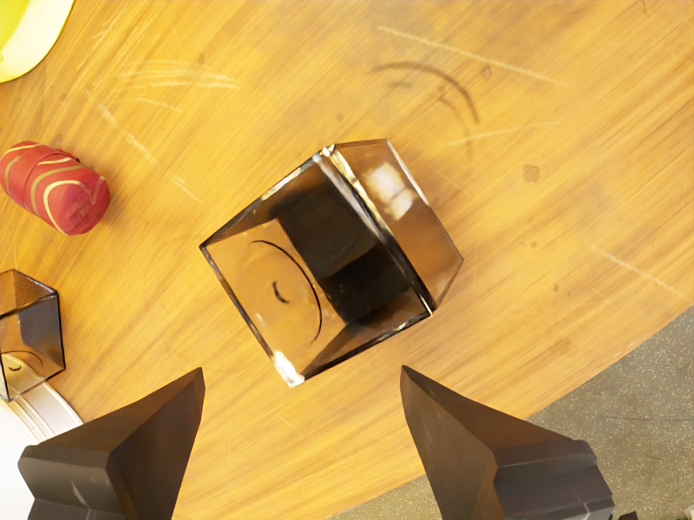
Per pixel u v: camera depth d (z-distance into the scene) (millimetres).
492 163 249
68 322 383
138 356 361
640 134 221
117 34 299
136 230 331
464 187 257
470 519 124
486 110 243
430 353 286
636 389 1085
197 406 166
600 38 215
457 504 133
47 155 297
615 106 222
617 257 240
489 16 230
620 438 1125
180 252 323
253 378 329
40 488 100
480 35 234
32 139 349
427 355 286
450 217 263
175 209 316
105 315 363
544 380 268
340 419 316
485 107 243
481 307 270
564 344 260
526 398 274
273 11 263
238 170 294
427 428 155
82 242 353
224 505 377
